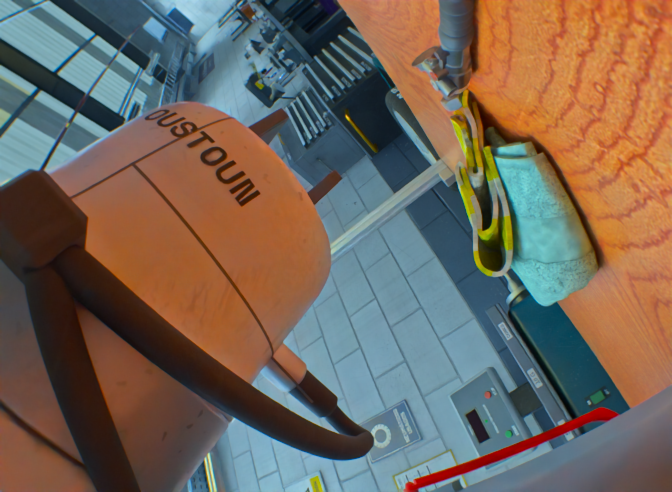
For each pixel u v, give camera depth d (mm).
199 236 65
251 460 1995
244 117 3838
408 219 1946
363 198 2203
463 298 1612
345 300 2003
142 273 57
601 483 110
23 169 3180
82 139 4305
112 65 6153
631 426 128
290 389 95
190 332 61
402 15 260
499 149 242
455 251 1713
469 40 172
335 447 64
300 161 2078
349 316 1952
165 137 68
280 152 2972
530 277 271
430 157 1765
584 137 155
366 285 1955
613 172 150
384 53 445
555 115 167
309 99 2214
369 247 2036
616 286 242
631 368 325
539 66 146
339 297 2036
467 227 1719
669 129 94
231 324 70
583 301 374
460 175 295
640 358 277
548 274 250
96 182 57
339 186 2377
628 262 196
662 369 233
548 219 228
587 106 133
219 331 67
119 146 64
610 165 148
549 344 822
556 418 738
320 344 1997
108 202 57
